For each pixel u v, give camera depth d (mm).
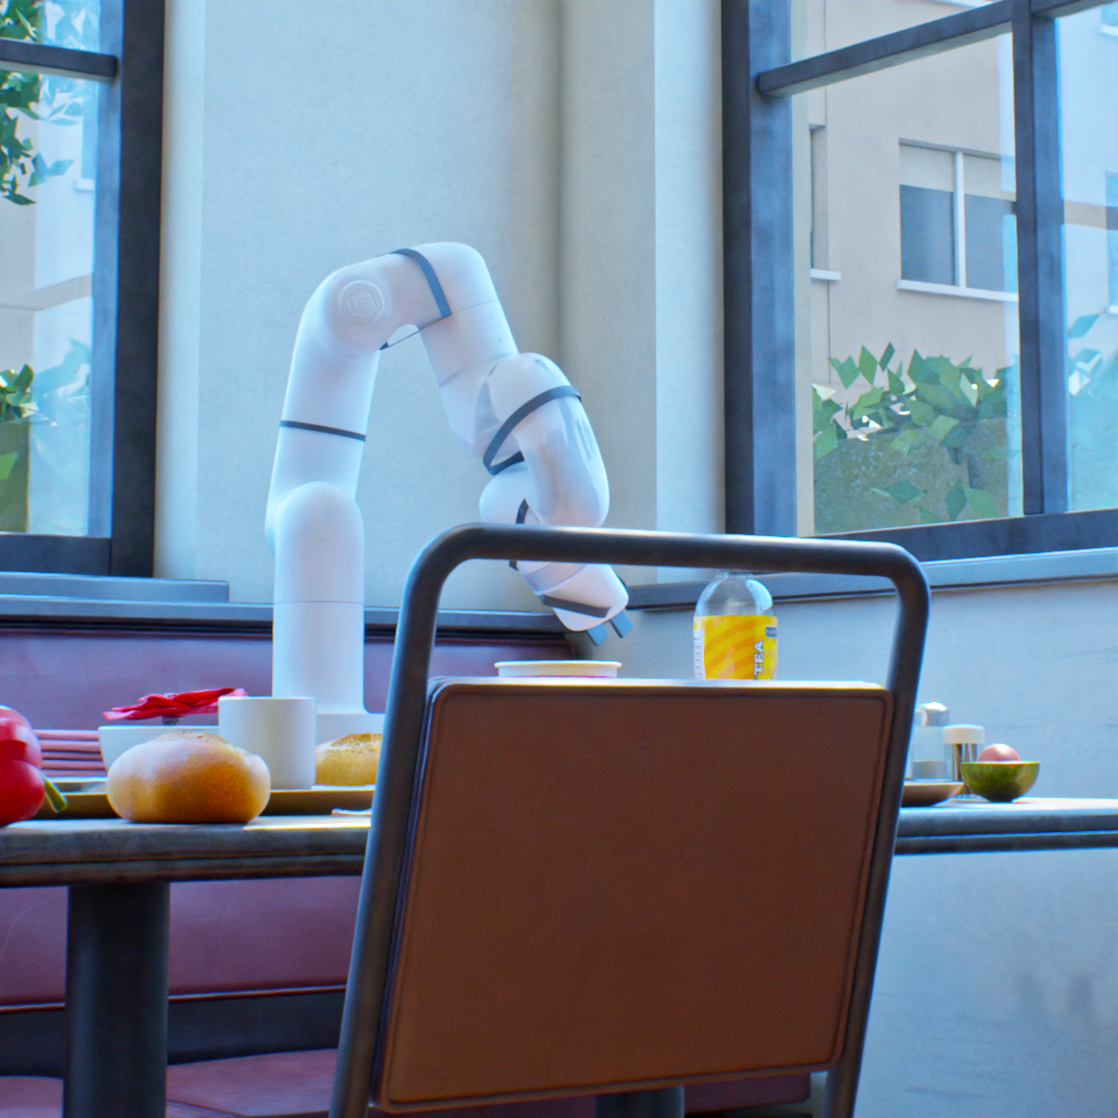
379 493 3363
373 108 3422
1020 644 2850
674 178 3429
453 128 3488
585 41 3554
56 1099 2737
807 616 3119
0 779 1727
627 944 1498
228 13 3318
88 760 2304
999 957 2838
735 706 1522
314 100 3374
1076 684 2784
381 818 1403
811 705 1555
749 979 1554
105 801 1921
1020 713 2842
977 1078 2849
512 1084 1465
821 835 1570
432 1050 1432
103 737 2144
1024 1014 2804
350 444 2682
